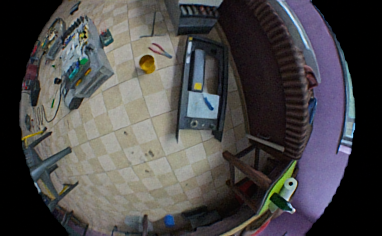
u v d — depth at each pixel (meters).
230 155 0.721
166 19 0.587
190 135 0.725
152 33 0.565
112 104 0.579
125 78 0.584
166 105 0.667
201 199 0.829
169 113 0.677
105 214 0.581
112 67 0.548
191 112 0.623
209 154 0.779
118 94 0.583
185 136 0.717
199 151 0.755
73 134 0.491
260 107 0.601
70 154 0.477
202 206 0.822
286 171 0.331
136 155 0.649
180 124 0.598
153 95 0.641
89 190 0.536
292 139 0.351
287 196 0.287
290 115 0.353
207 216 0.826
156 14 0.560
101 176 0.581
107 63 0.482
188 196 0.787
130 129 0.625
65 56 0.209
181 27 0.537
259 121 0.645
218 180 0.840
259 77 0.524
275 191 0.345
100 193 0.575
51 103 0.359
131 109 0.616
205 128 0.670
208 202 0.860
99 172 0.575
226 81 0.642
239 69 0.672
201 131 0.741
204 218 0.804
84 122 0.524
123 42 0.540
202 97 0.630
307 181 0.352
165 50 0.624
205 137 0.754
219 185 0.854
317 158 0.301
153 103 0.646
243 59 0.589
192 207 0.821
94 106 0.541
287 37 0.209
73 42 0.214
